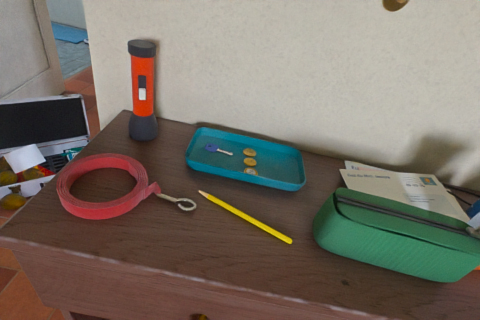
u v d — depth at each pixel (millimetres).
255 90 475
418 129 487
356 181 459
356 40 409
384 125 489
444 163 525
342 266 335
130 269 285
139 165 375
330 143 525
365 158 538
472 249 298
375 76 438
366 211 310
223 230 341
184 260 298
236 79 467
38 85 1750
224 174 414
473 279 361
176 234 322
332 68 438
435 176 546
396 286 327
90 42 454
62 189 317
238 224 354
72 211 310
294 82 459
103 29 438
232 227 348
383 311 298
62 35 3023
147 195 357
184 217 345
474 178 539
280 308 314
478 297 340
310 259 333
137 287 321
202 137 488
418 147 510
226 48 437
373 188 453
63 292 353
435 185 486
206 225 342
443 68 420
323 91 463
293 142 533
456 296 334
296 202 411
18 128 1321
